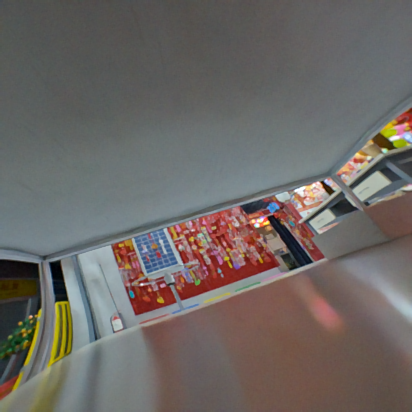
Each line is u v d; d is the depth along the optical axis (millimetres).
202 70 511
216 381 106
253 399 86
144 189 923
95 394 196
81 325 3331
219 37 460
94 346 685
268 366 99
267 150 966
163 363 168
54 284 9480
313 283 325
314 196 9624
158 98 547
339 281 248
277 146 963
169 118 621
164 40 431
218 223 4208
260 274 3766
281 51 537
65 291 10013
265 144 915
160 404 117
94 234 1170
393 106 977
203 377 115
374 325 105
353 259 450
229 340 163
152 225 1311
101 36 403
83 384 256
